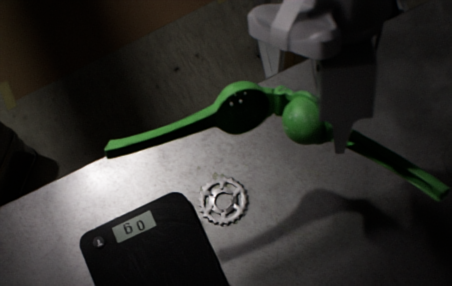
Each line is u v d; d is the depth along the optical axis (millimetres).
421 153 776
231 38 1804
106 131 1838
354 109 486
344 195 787
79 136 1854
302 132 580
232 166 823
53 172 1852
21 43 1943
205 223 818
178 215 809
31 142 1883
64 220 859
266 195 807
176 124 616
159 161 845
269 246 796
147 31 1861
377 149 547
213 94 1788
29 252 863
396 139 785
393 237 767
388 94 796
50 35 1927
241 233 806
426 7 804
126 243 817
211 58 1807
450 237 753
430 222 761
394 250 764
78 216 856
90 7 1914
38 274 855
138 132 1817
